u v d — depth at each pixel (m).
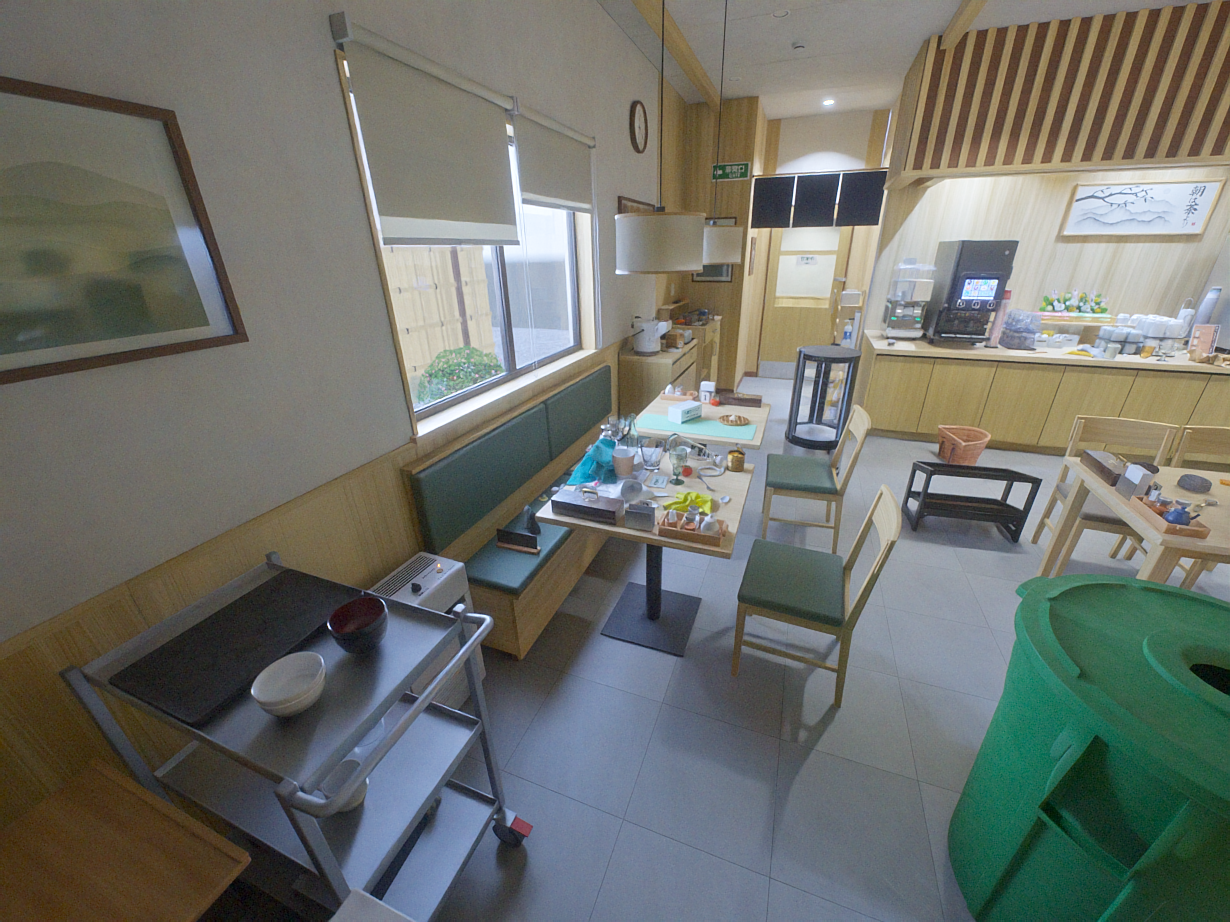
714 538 1.583
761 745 1.690
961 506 2.801
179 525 1.141
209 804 1.049
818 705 1.835
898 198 4.406
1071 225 4.041
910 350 3.970
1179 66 2.868
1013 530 2.827
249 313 1.226
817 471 2.752
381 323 1.621
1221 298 3.689
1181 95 2.894
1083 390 3.679
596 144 2.818
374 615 1.055
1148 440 2.420
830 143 5.206
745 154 4.698
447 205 1.808
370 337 1.587
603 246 3.259
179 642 1.023
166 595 1.133
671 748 1.687
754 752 1.667
